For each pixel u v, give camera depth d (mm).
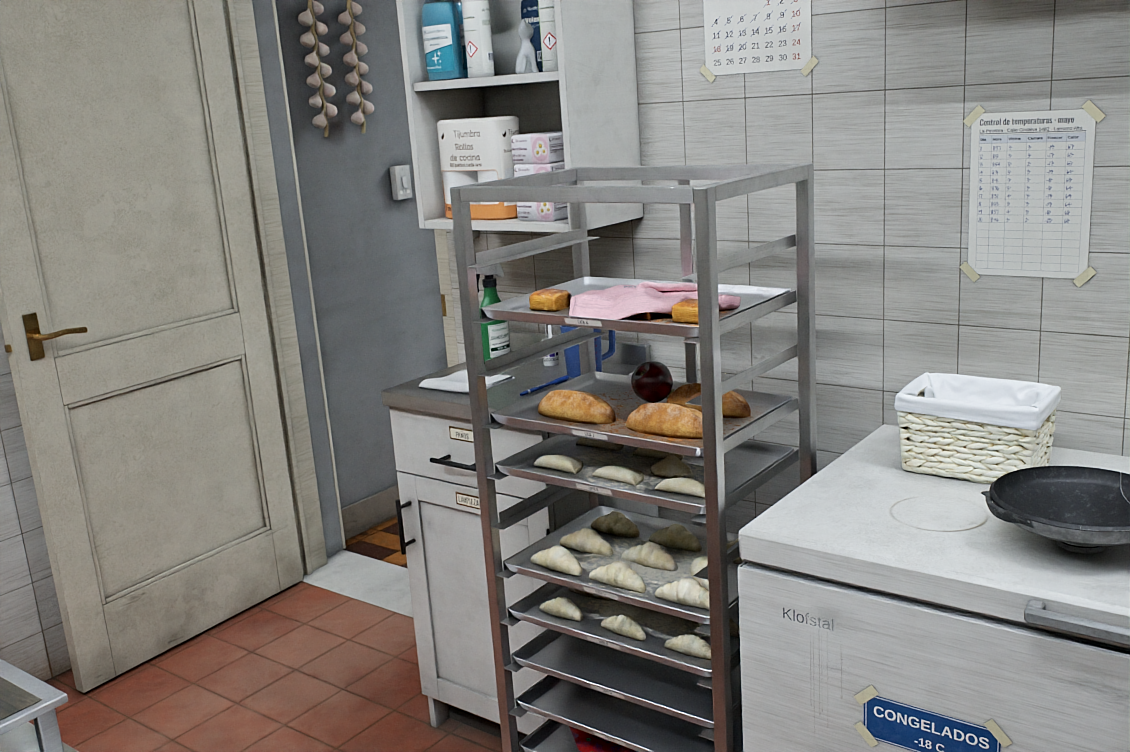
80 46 2858
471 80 2366
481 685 2595
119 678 3116
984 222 2030
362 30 3738
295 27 3595
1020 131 1953
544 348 2141
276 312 3509
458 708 2768
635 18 2373
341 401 3919
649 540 2182
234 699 2962
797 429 2379
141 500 3133
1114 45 1833
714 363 1679
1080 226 1932
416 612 2663
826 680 1675
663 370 2044
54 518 2908
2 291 2739
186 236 3173
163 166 3091
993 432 1774
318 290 3784
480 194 1879
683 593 1899
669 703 1976
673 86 2357
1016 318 2039
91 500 3004
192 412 3247
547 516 2315
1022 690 1486
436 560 2582
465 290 1956
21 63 2736
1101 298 1941
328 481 3817
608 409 1971
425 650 2678
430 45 2435
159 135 3071
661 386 2036
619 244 2545
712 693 1998
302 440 3648
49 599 3117
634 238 2516
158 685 3063
